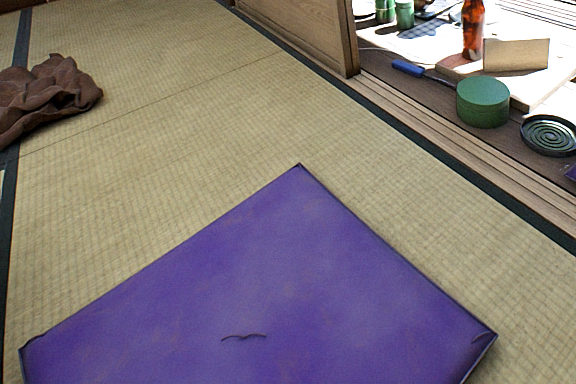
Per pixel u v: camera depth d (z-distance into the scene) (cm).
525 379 56.3
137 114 127.7
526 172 89.9
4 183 104.9
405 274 67.2
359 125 111.4
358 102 121.3
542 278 68.6
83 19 215.8
